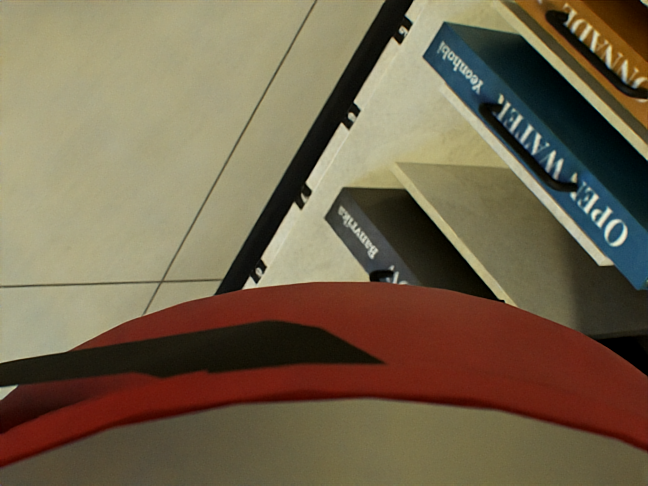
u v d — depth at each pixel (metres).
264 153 1.601
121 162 1.475
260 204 1.669
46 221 1.476
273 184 1.654
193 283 1.711
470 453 0.060
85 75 1.351
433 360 0.099
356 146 1.519
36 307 1.573
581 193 1.310
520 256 1.546
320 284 0.116
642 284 1.259
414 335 0.103
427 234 1.568
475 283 1.531
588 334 1.476
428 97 1.527
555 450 0.062
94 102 1.386
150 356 0.078
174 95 1.445
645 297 1.626
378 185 1.599
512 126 1.374
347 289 0.114
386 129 1.527
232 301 0.113
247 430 0.061
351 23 1.517
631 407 0.102
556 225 1.663
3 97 1.311
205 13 1.381
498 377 0.068
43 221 1.473
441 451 0.059
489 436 0.061
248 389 0.066
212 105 1.490
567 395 0.068
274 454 0.059
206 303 0.115
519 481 0.058
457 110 1.577
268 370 0.067
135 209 1.545
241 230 1.686
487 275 1.476
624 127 1.340
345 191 1.558
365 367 0.067
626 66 1.281
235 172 1.597
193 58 1.420
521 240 1.580
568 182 1.309
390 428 0.061
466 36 1.438
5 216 1.434
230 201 1.631
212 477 0.058
